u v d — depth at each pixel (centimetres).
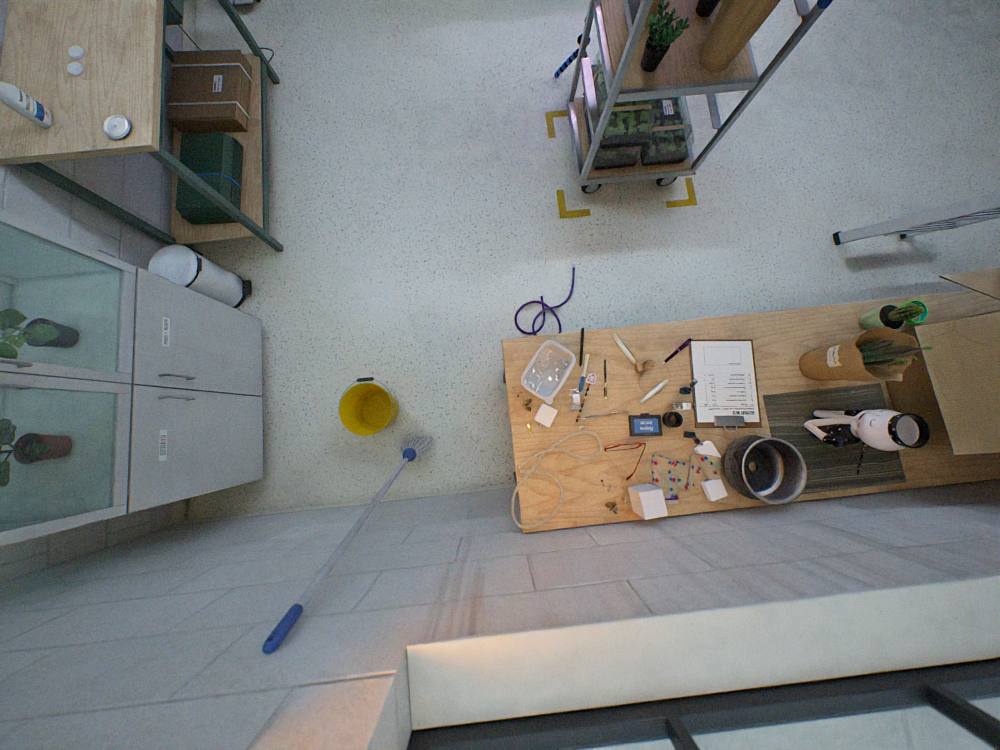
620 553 88.3
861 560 72.2
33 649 72.4
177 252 173.3
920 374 106.9
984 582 61.3
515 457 113.1
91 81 132.2
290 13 238.2
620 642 59.8
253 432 182.9
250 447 179.5
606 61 152.6
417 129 226.0
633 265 213.3
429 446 189.8
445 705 58.4
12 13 136.3
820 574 68.6
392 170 221.8
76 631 78.2
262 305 209.1
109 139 128.8
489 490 184.4
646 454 113.3
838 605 60.7
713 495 109.4
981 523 83.2
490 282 211.5
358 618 70.8
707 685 58.9
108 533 153.0
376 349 205.5
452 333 207.0
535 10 239.1
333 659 58.7
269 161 222.5
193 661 62.3
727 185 221.1
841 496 113.7
